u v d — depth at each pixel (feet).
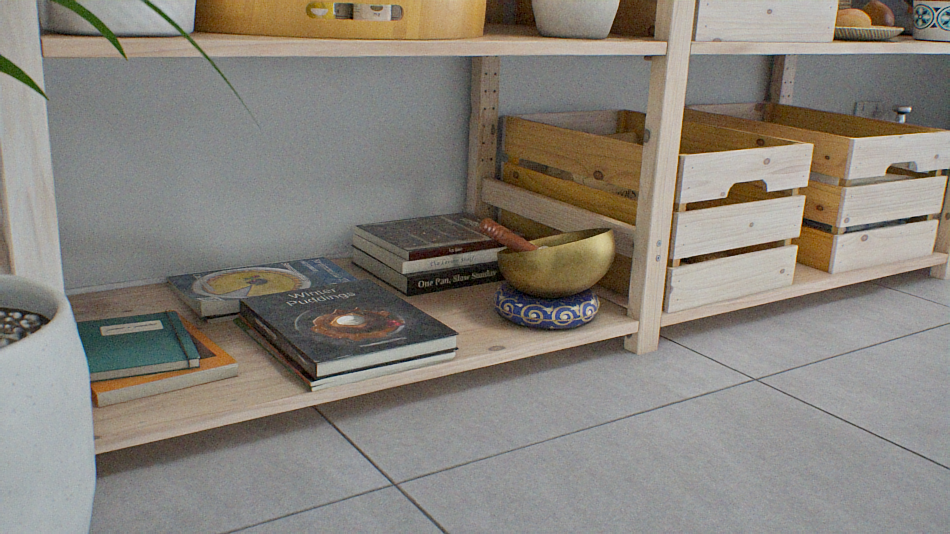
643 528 3.109
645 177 4.388
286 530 3.009
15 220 2.834
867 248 5.601
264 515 3.088
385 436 3.662
